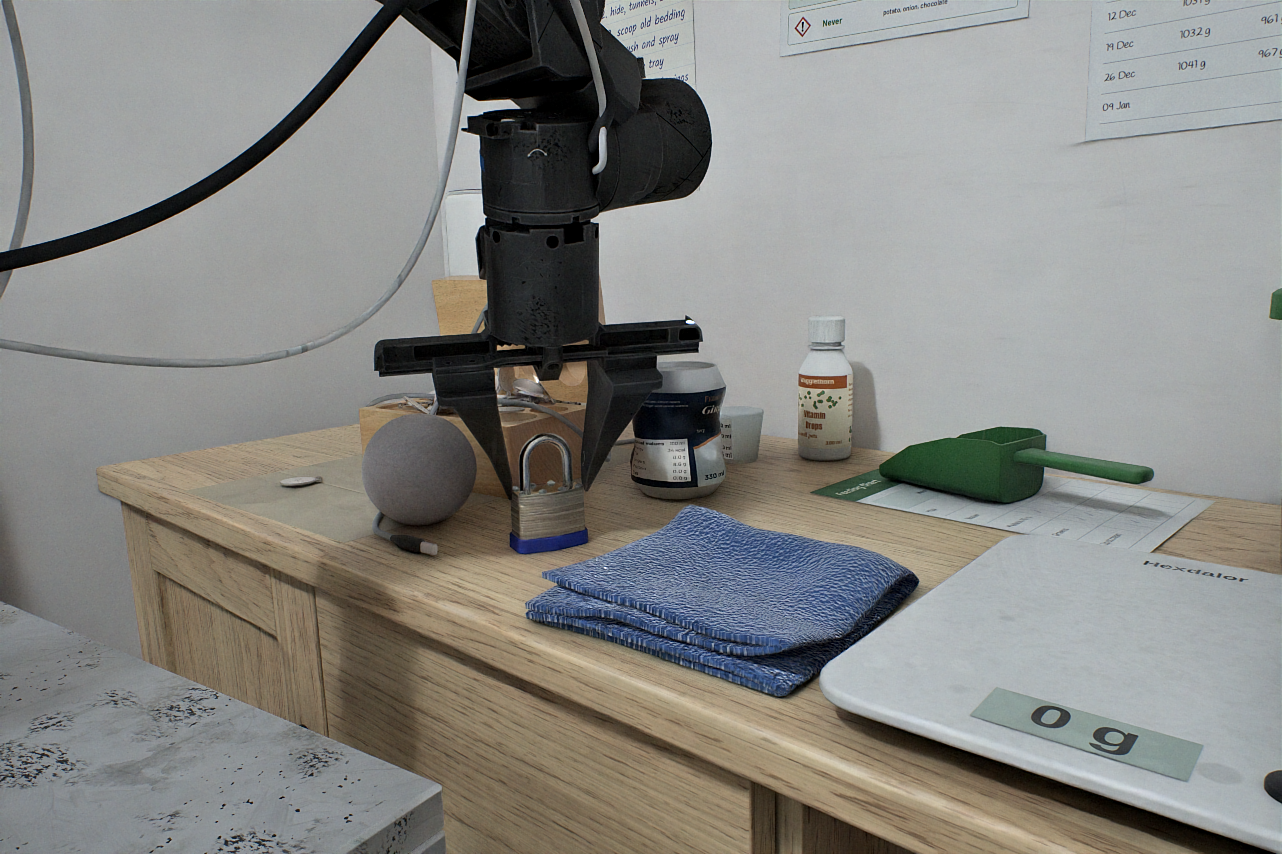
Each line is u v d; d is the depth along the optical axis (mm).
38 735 318
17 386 827
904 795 281
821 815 362
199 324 938
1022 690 303
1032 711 288
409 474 536
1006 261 684
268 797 278
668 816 372
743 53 809
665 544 467
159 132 890
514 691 431
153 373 911
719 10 818
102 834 262
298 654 583
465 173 1094
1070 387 668
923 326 736
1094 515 557
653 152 442
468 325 746
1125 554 434
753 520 565
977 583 400
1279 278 573
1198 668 316
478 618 422
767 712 329
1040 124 653
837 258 778
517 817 446
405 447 539
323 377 1047
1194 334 609
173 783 287
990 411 711
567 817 418
